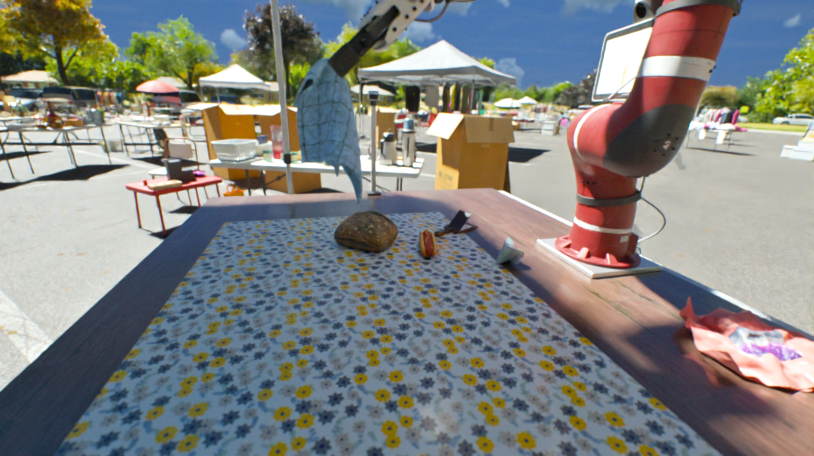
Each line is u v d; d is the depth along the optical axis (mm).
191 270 782
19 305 2052
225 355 525
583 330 613
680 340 594
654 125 582
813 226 4022
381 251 915
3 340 1758
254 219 1134
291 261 842
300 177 4691
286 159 1820
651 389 487
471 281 772
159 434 399
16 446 381
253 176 5628
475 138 3108
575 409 450
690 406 460
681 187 5937
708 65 544
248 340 560
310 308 652
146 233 3199
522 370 514
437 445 396
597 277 805
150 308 638
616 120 636
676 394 479
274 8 1585
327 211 1241
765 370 505
